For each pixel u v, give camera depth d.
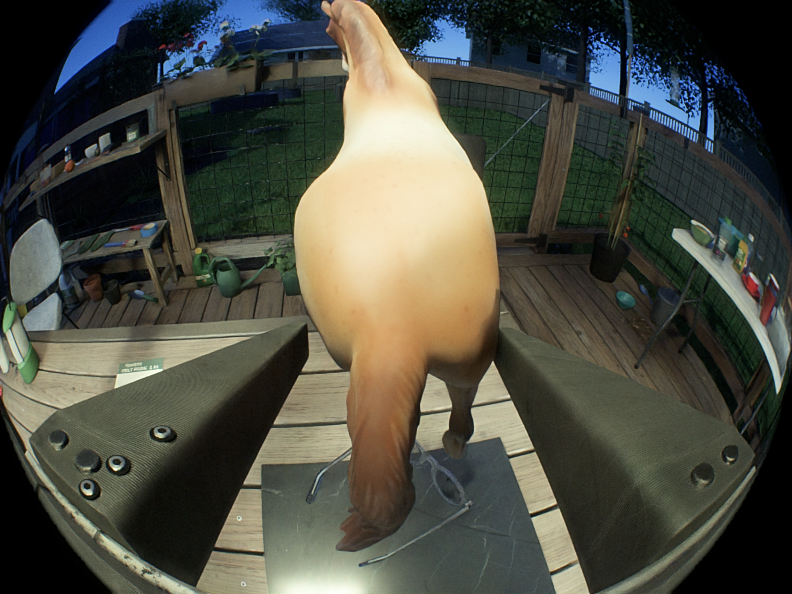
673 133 1.512
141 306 1.734
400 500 0.077
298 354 0.088
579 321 1.796
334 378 0.515
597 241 2.048
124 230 1.644
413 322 0.073
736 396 1.116
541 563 0.287
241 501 0.347
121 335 0.541
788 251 0.513
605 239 2.168
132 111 1.310
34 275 0.982
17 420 0.265
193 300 1.805
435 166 0.081
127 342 0.531
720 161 1.141
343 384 0.507
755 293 0.774
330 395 0.490
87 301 1.728
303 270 0.085
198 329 0.575
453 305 0.074
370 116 0.106
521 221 3.764
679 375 1.441
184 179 1.687
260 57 1.283
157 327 0.569
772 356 0.499
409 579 0.285
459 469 0.401
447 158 0.085
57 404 0.375
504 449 0.422
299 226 0.086
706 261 0.957
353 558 0.304
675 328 1.755
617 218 2.298
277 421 0.448
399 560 0.305
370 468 0.072
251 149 5.871
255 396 0.059
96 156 1.249
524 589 0.261
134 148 1.169
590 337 1.694
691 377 1.417
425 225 0.075
